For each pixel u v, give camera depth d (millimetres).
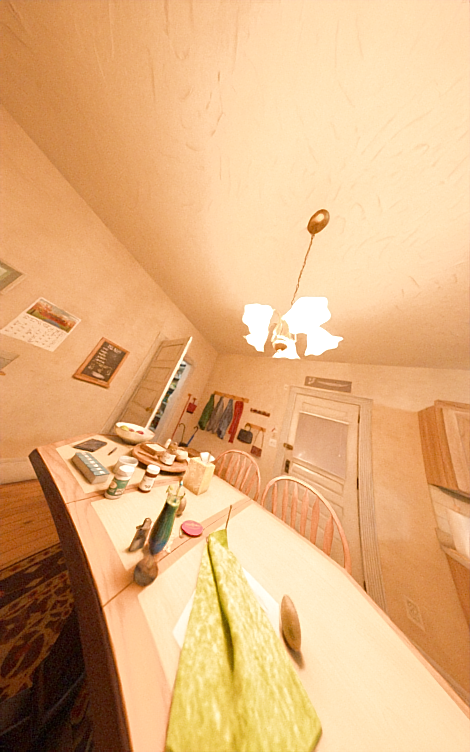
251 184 1211
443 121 929
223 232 1521
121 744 261
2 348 1506
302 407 2639
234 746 275
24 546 1204
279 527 832
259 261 1632
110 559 398
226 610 371
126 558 409
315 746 327
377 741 378
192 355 3343
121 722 268
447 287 1420
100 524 467
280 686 346
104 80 1171
